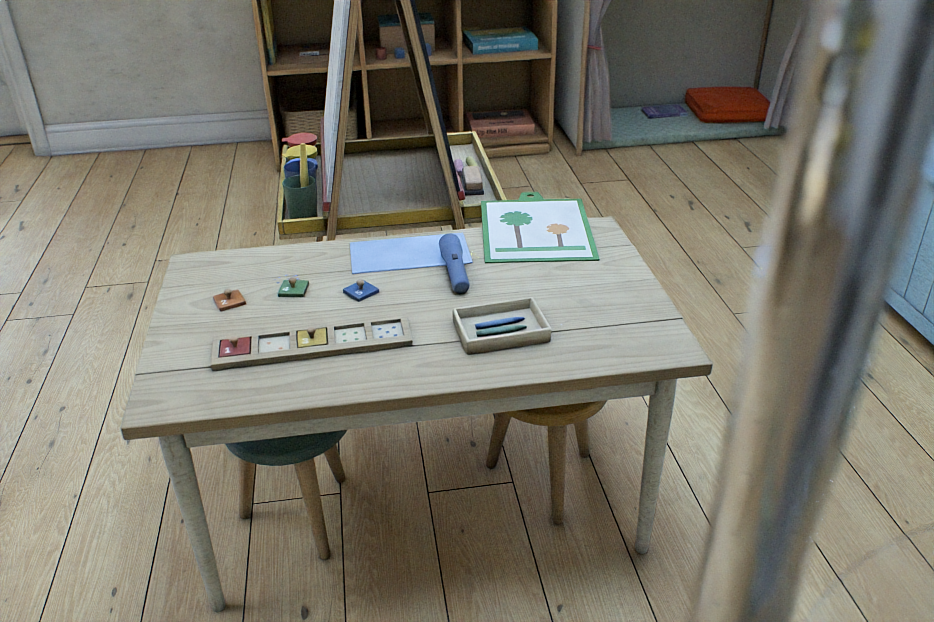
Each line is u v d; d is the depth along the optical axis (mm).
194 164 3435
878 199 295
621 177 3249
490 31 3381
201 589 1643
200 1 3331
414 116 3680
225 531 1768
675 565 1671
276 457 1543
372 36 3471
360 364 1410
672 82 3788
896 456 1921
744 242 2791
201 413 1309
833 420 351
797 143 303
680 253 2736
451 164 1824
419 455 1953
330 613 1591
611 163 3365
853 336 327
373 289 1595
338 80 1690
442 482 1877
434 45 3305
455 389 1348
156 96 3500
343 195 2063
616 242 1754
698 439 1982
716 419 2041
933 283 2181
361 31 3112
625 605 1594
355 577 1661
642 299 1565
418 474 1900
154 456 1967
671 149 3476
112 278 2667
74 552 1728
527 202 1915
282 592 1634
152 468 1933
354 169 2196
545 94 3426
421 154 2273
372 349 1439
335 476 1864
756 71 3809
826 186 298
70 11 3278
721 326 2377
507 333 1468
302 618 1583
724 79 3817
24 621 1589
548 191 3154
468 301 1570
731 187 3154
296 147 2146
